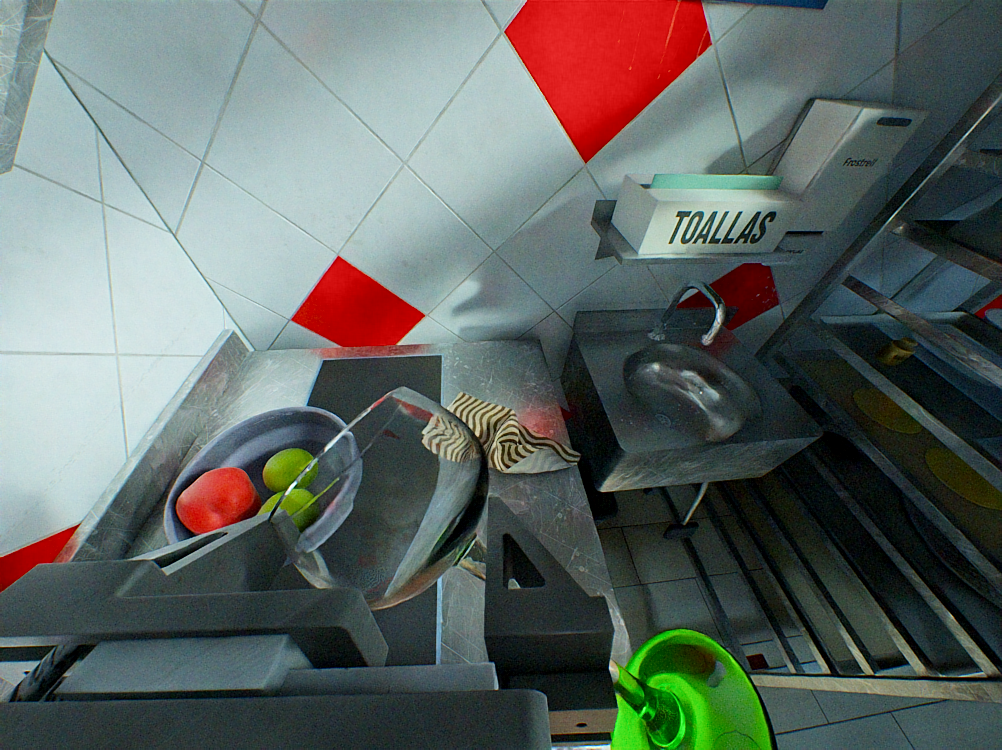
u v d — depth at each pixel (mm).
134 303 450
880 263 712
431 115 440
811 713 937
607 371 669
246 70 389
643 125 475
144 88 390
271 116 423
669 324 765
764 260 495
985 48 445
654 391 793
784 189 510
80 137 392
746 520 906
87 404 386
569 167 506
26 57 245
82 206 391
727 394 708
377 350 672
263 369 624
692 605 1112
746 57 429
